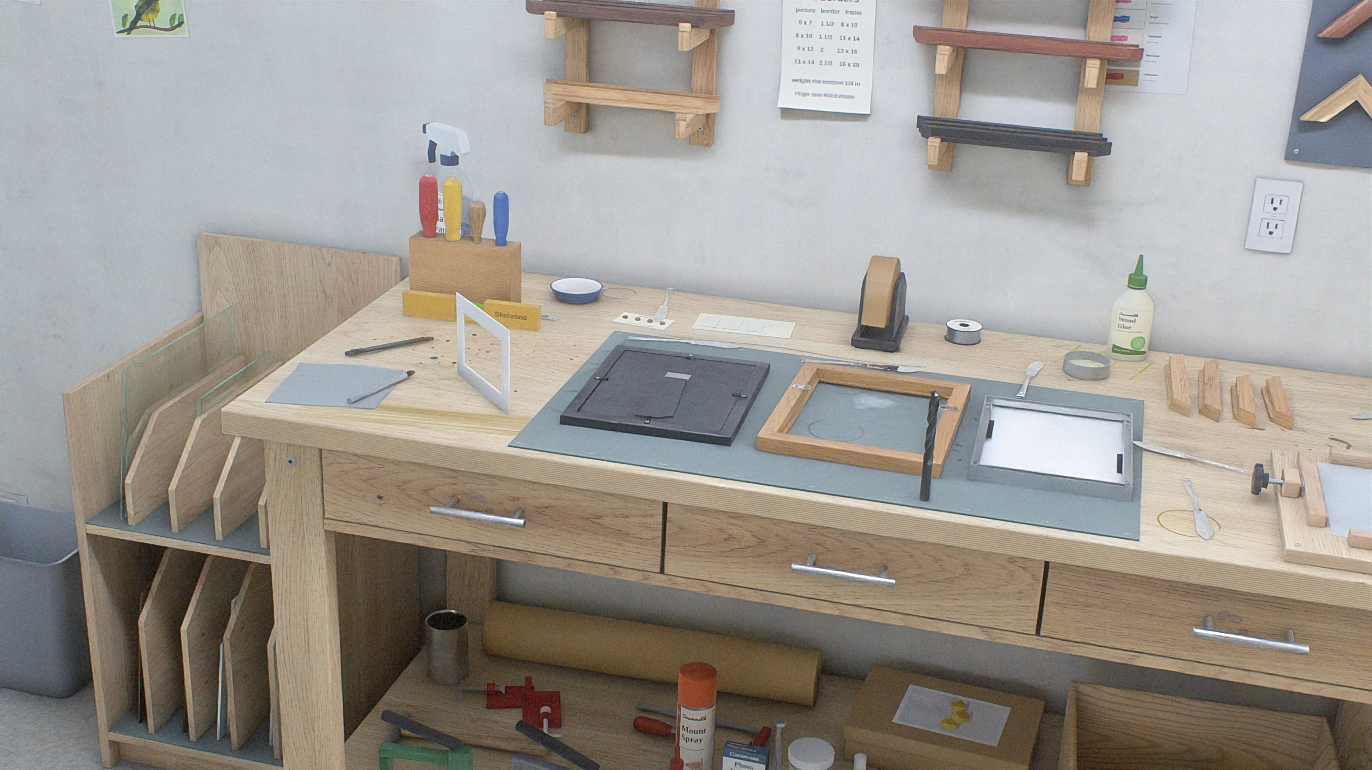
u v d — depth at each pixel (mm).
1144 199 2612
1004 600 2139
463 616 2970
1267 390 2503
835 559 2181
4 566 3104
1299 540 2019
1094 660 2919
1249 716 2626
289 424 2281
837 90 2673
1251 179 2559
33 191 3147
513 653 3002
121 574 2960
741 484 2144
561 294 2760
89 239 3153
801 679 2886
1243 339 2650
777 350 2608
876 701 2829
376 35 2851
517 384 2431
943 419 2310
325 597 2422
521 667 3017
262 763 2917
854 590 2190
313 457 2339
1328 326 2608
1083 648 2134
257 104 2958
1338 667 2053
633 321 2702
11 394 3333
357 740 2783
